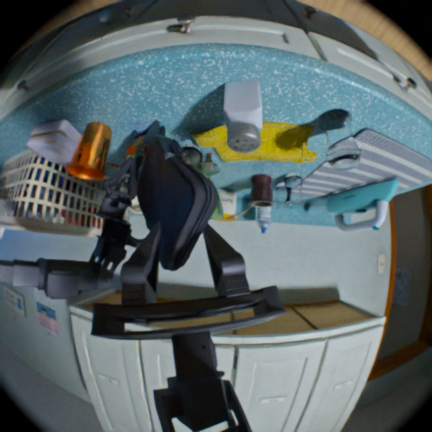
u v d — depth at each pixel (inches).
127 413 13.95
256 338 16.10
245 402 14.33
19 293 27.82
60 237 29.40
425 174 9.39
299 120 8.83
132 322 4.70
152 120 9.65
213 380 3.06
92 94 6.35
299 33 6.35
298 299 27.79
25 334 26.38
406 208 47.73
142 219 29.56
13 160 9.39
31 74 7.00
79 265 7.79
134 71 5.55
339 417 13.39
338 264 28.31
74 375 25.55
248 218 28.07
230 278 4.94
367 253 28.40
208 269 28.57
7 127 5.76
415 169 9.44
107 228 9.39
